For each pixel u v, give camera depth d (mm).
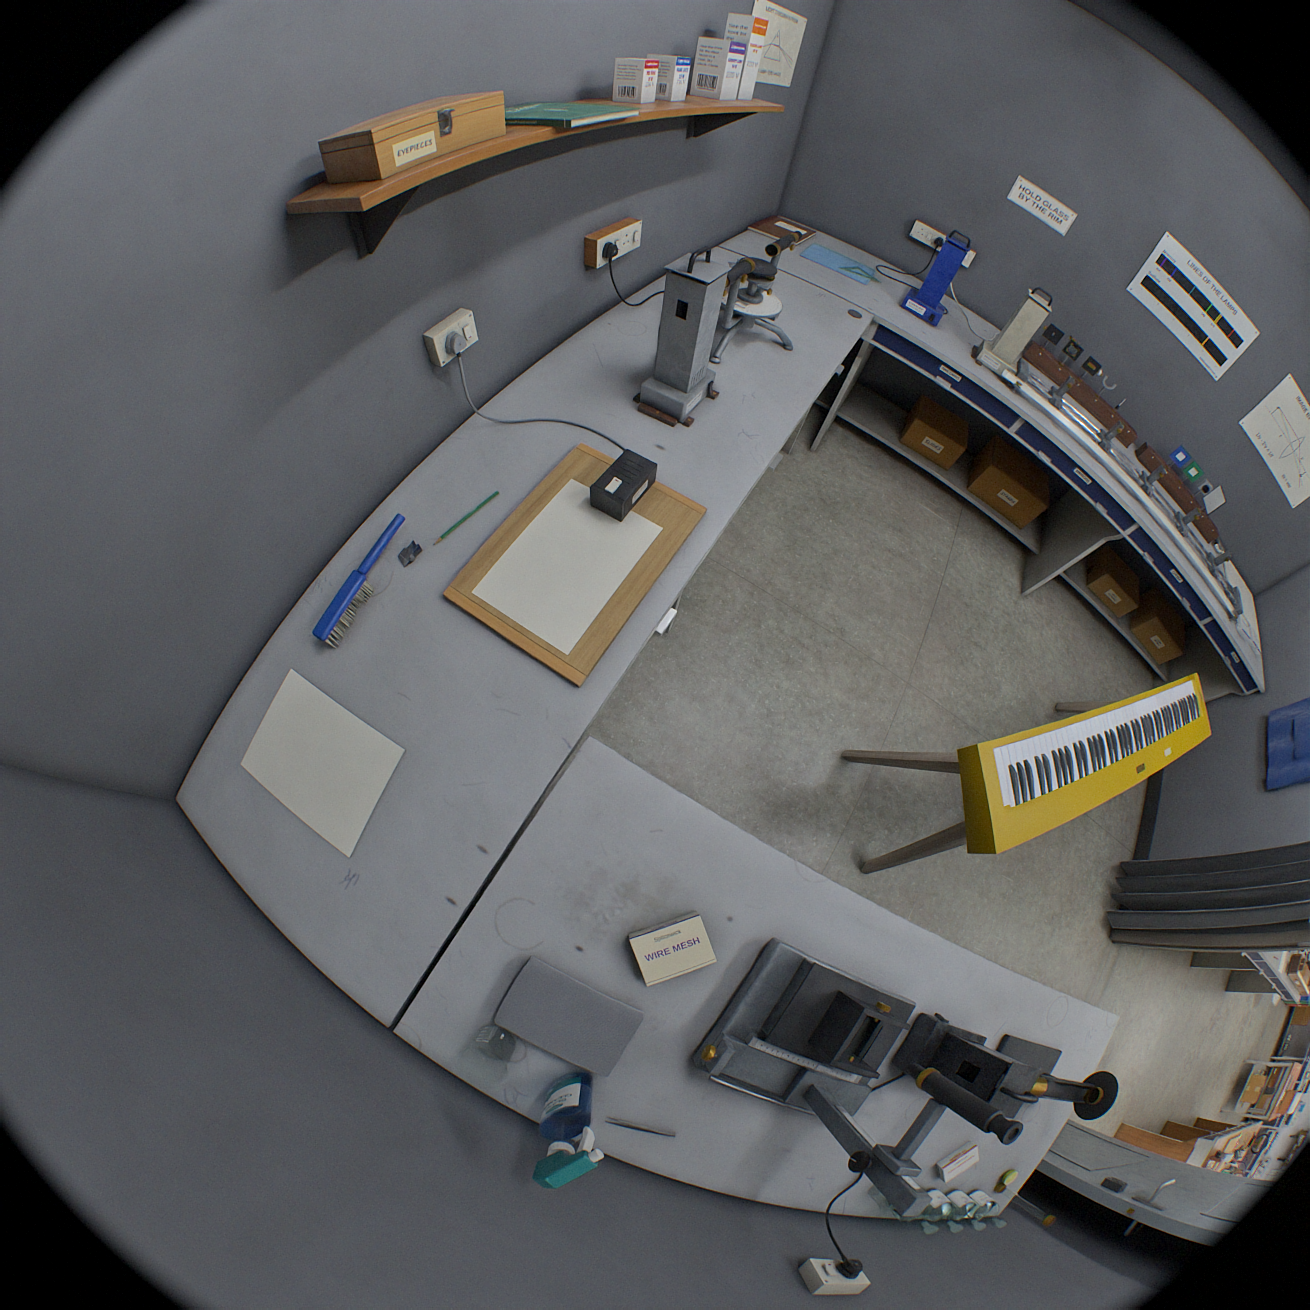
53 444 203
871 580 1843
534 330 950
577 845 693
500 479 893
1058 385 1346
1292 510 785
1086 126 437
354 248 449
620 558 838
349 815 661
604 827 706
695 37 474
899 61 631
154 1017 226
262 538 632
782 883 700
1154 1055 1123
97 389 232
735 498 926
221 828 615
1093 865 1520
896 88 752
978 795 860
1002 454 1773
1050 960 1370
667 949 622
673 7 359
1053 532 1821
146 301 228
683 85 496
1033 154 694
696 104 519
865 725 1641
